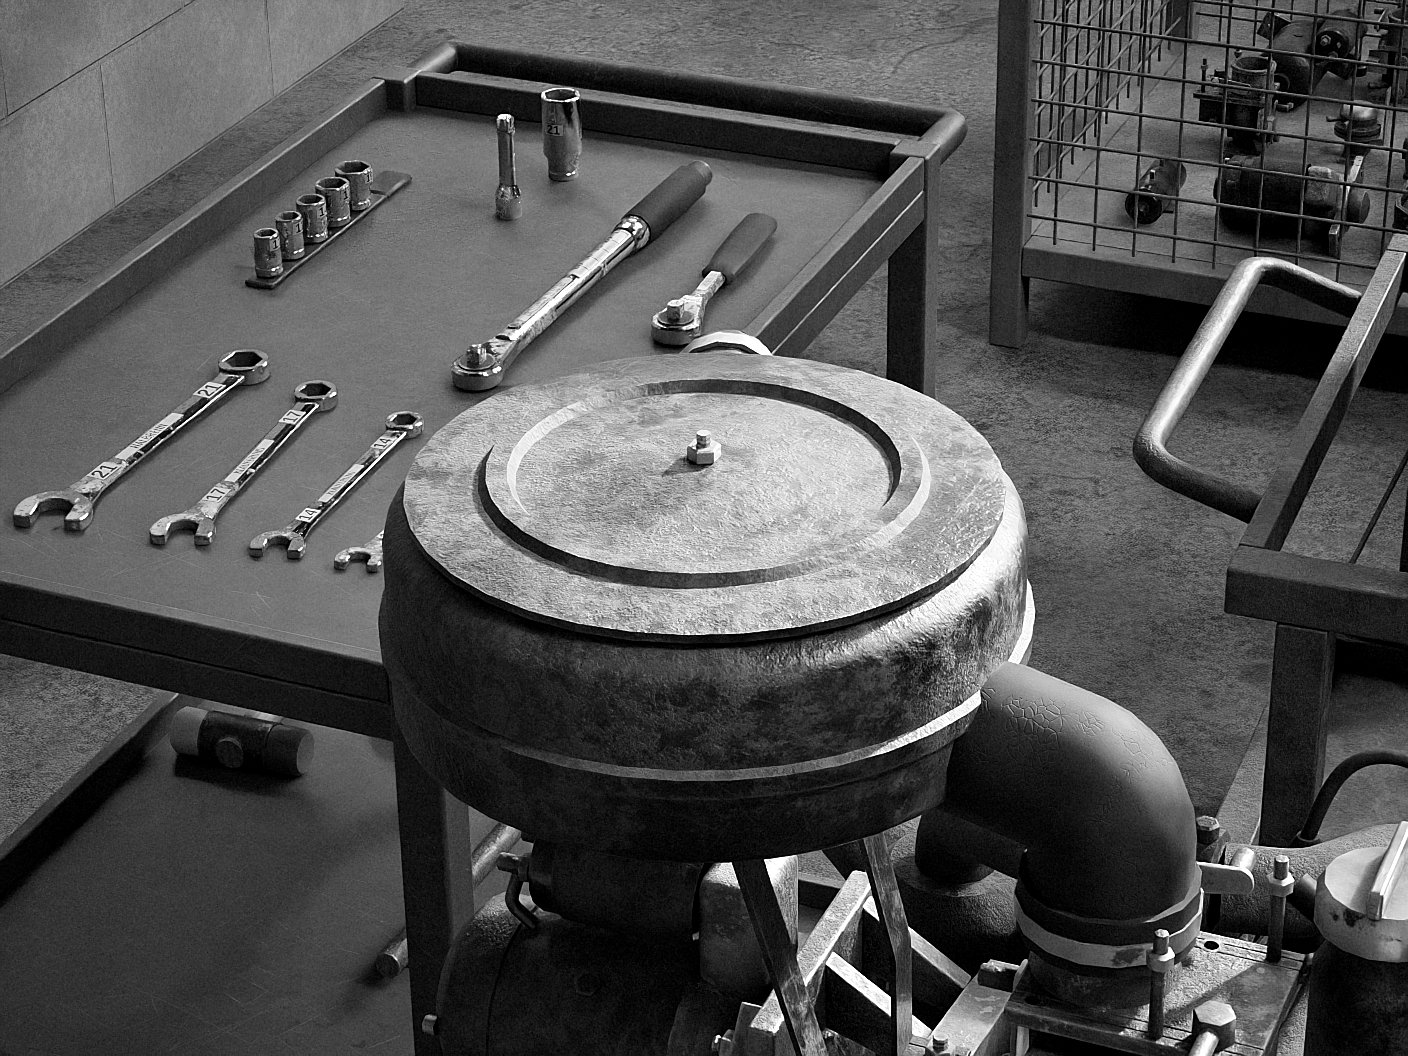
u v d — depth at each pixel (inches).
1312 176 156.99
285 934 85.92
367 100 98.86
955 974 56.25
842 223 92.21
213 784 92.20
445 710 47.60
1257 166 157.88
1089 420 156.32
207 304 88.08
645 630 45.55
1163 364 161.48
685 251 90.68
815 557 46.73
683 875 55.14
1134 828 47.04
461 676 47.06
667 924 55.35
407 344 85.75
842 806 46.82
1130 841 47.06
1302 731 99.33
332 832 90.03
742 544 47.34
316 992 83.71
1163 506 148.77
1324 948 49.63
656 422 50.64
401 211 93.37
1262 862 55.28
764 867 49.05
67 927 86.31
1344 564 97.82
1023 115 157.29
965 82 194.92
